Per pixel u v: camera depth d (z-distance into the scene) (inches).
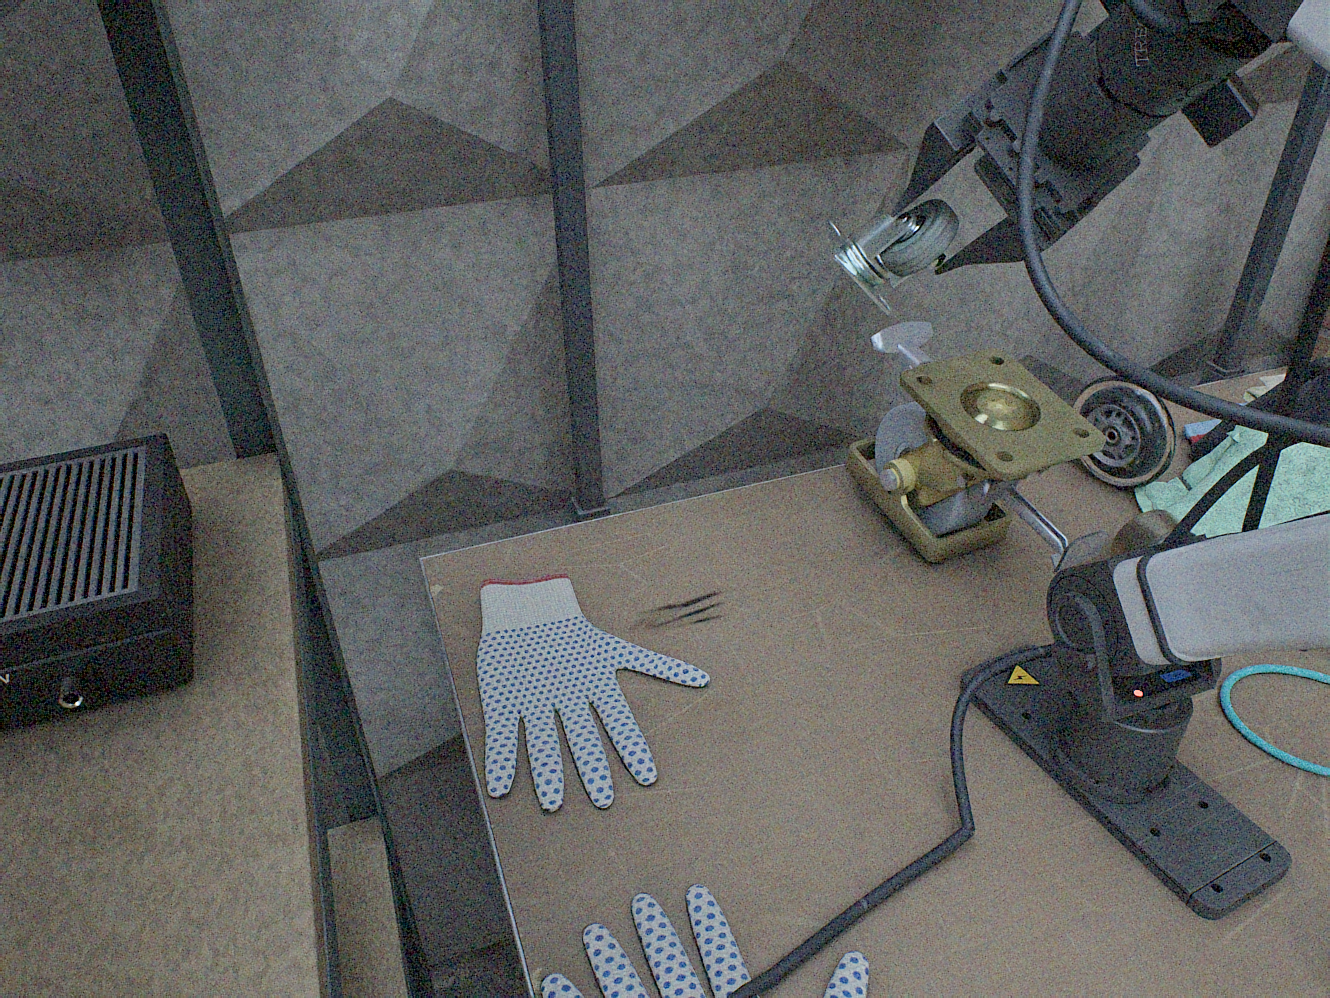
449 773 42.73
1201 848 21.67
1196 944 20.27
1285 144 35.96
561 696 26.04
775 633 28.15
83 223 26.35
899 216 23.49
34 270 26.80
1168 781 22.89
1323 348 44.19
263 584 20.30
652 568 30.67
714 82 29.67
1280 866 21.28
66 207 25.83
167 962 13.57
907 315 37.87
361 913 29.72
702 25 28.74
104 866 14.84
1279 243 37.55
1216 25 15.99
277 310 29.30
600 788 23.45
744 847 22.32
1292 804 23.08
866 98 32.06
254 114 26.20
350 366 30.66
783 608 29.03
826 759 24.37
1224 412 14.64
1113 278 40.32
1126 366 15.66
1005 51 32.76
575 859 22.13
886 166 34.18
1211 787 23.01
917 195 22.86
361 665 37.52
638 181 31.43
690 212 32.44
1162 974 19.76
